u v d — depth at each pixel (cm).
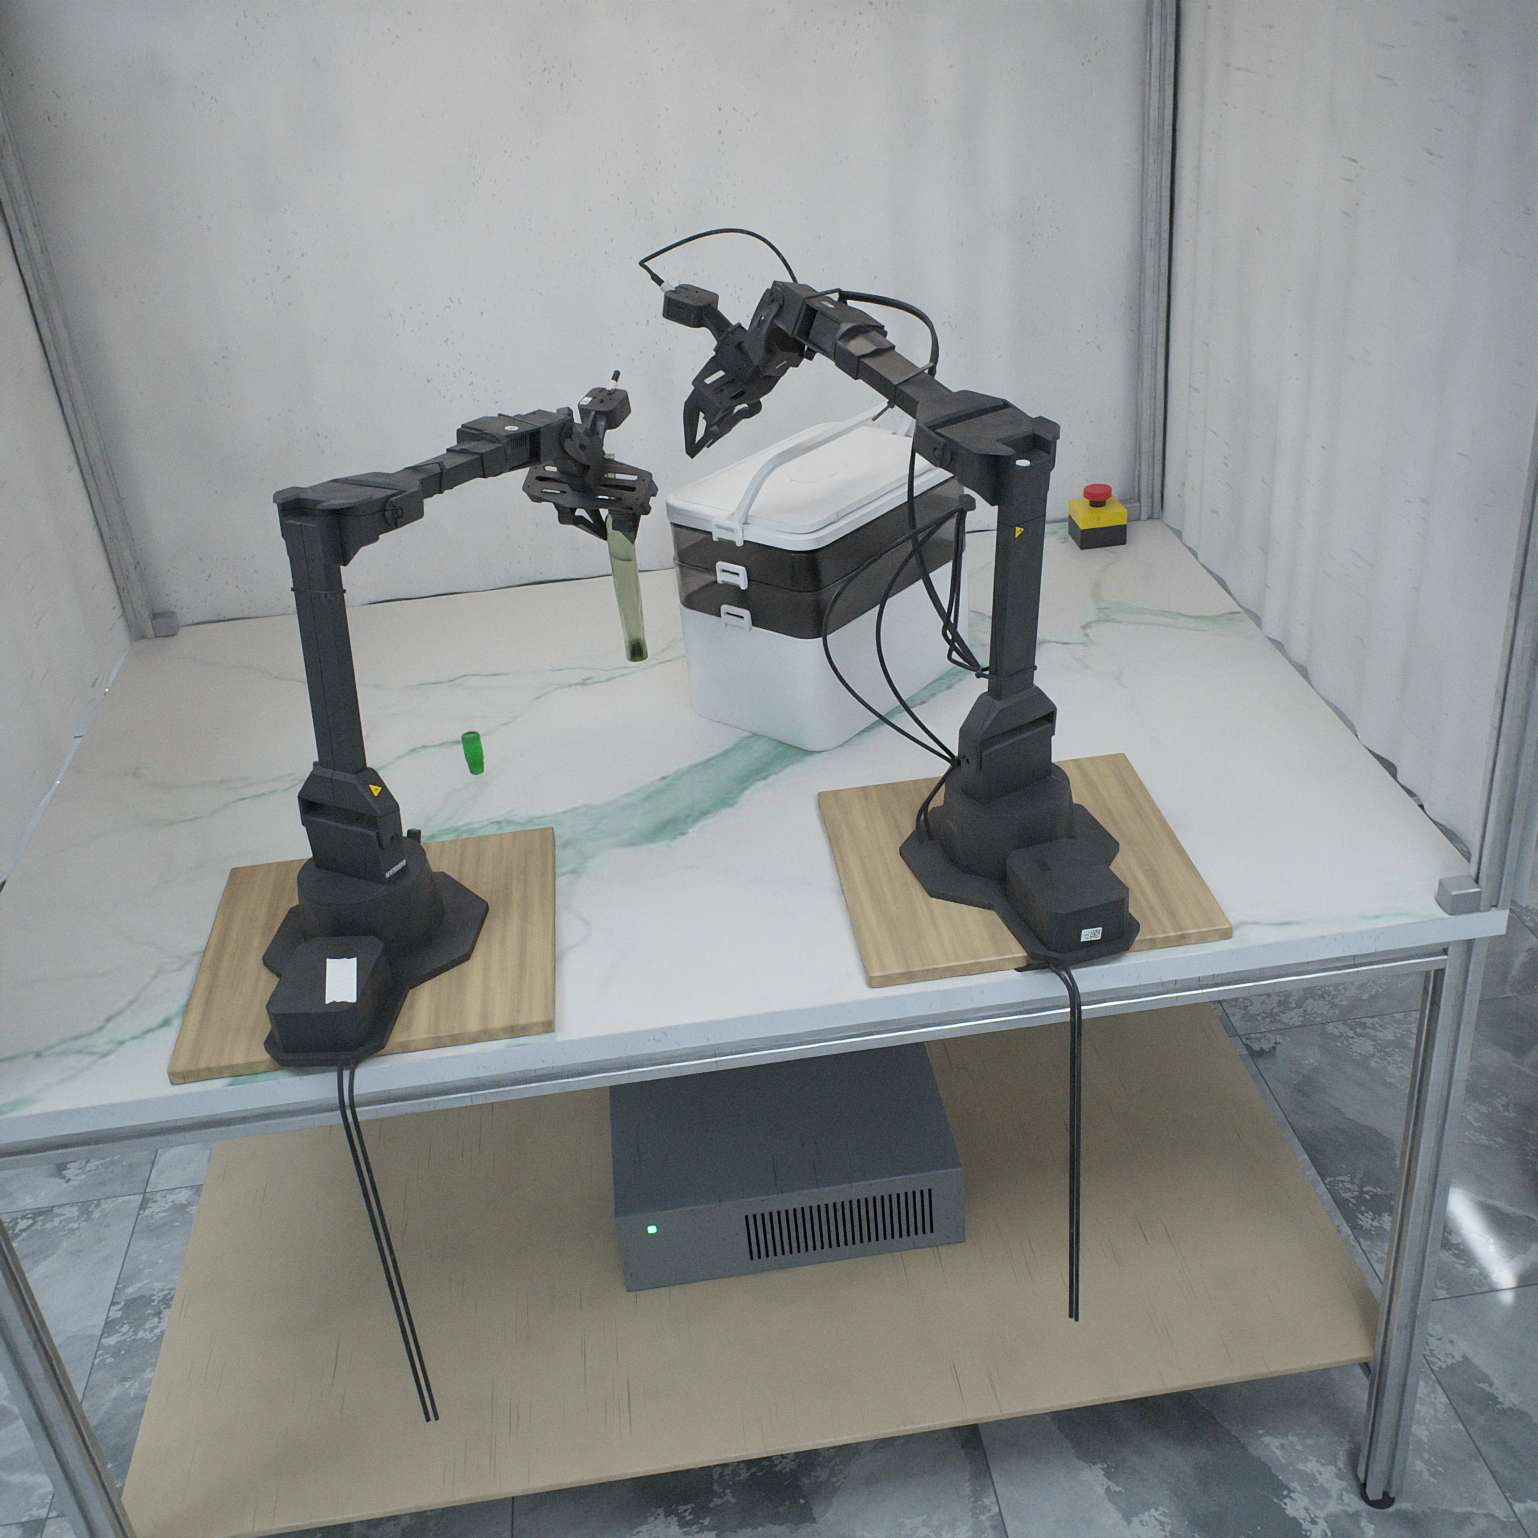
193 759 205.0
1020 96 221.0
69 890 180.5
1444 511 161.8
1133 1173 222.5
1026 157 225.0
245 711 215.6
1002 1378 195.2
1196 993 159.4
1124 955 156.1
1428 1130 172.1
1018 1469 211.0
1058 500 250.4
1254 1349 196.0
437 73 210.9
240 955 164.3
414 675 221.2
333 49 207.8
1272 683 201.0
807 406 237.4
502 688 215.8
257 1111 152.3
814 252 227.2
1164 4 215.0
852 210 225.6
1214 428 222.1
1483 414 151.8
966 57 217.7
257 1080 149.7
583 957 162.4
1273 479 203.0
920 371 155.9
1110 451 246.9
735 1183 208.5
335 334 225.3
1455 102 150.2
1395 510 171.8
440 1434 194.3
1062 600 226.4
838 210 225.4
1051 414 243.7
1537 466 137.8
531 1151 235.2
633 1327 206.0
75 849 188.1
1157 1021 249.7
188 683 224.4
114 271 217.5
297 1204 229.4
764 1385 196.9
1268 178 193.9
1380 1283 232.6
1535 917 303.3
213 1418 198.8
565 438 174.4
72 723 213.1
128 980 164.9
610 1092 225.4
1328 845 169.6
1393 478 171.2
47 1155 151.7
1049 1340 199.5
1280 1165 221.8
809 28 213.5
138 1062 153.3
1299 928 157.7
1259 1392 218.3
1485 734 160.8
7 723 191.6
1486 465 152.7
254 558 238.2
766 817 182.7
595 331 229.4
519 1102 244.6
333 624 149.2
